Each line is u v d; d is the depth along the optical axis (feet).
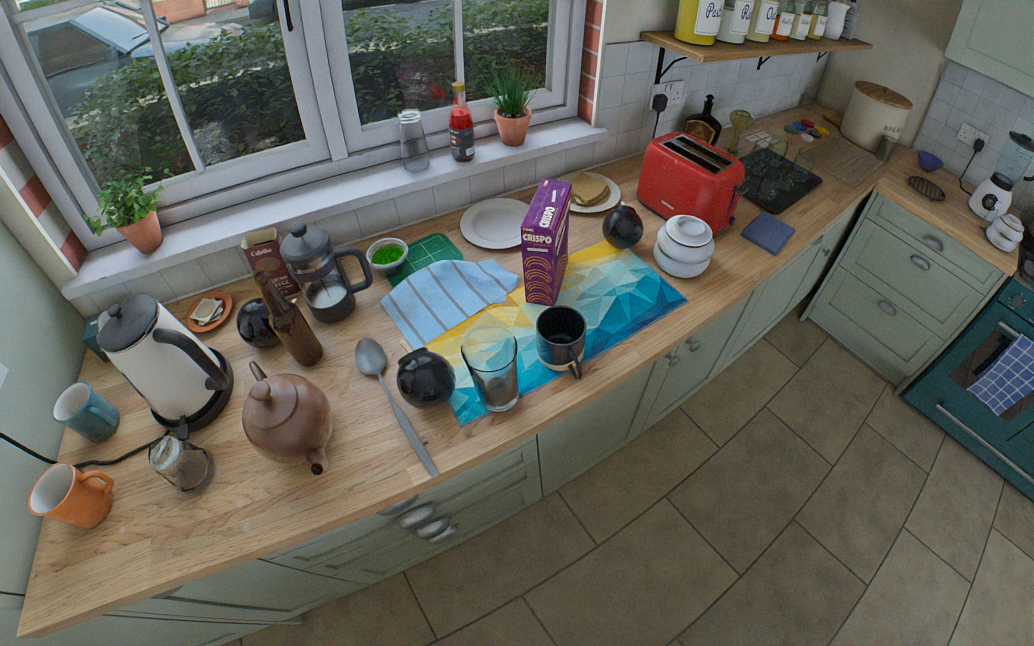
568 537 3.431
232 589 1.278
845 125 5.730
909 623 2.342
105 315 1.188
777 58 5.465
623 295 2.828
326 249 2.074
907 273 4.688
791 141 5.363
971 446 3.902
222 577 1.182
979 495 3.467
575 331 2.400
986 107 4.606
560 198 2.556
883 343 5.151
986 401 3.563
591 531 3.512
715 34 3.463
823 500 3.796
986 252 3.635
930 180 4.928
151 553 0.834
